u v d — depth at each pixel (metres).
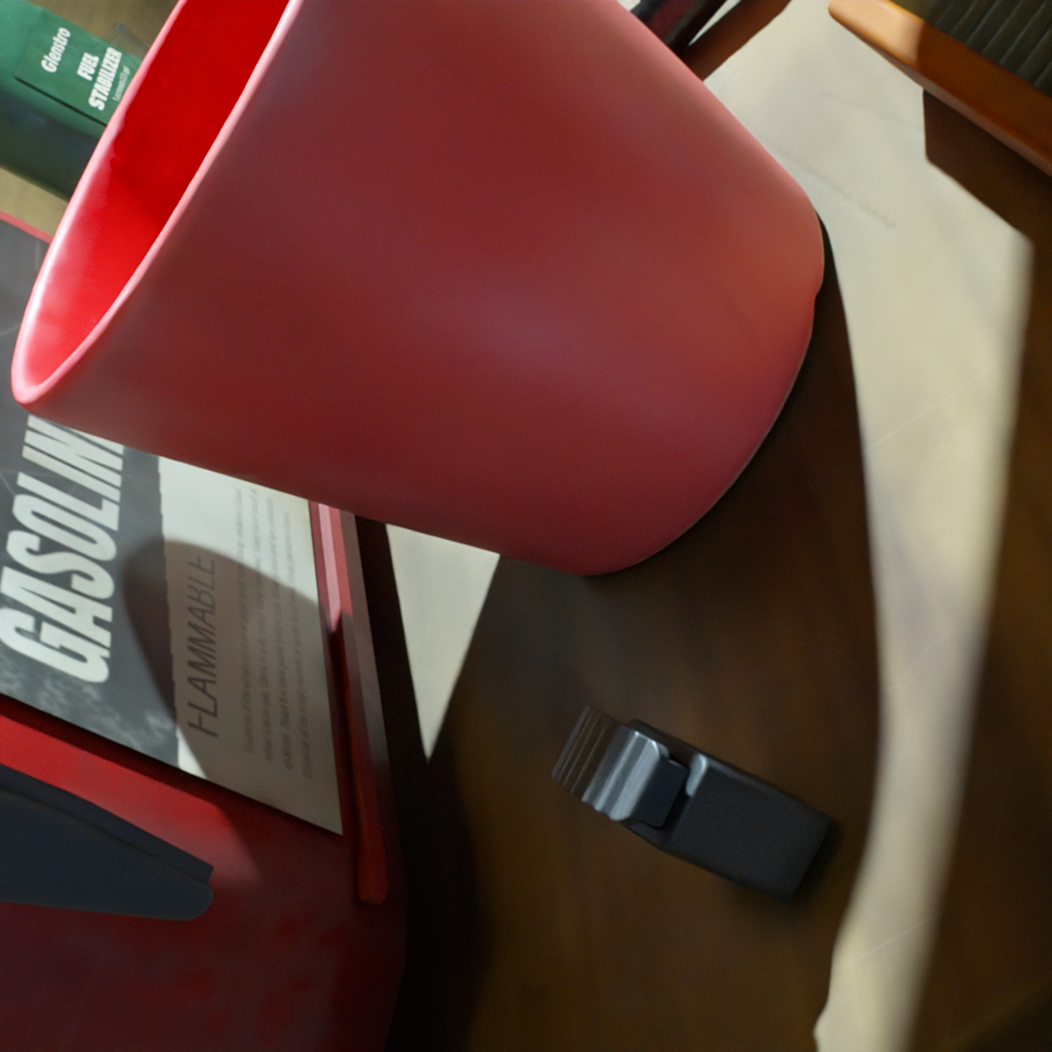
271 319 0.207
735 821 0.188
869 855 0.189
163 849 0.081
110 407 0.221
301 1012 0.230
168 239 0.197
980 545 0.194
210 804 0.236
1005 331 0.205
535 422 0.227
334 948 0.236
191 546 0.282
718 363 0.232
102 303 0.276
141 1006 0.221
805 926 0.193
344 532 0.333
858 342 0.233
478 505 0.241
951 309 0.217
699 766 0.186
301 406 0.219
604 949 0.226
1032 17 0.196
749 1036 0.193
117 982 0.219
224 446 0.228
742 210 0.232
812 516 0.226
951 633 0.192
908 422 0.216
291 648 0.277
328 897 0.239
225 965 0.227
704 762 0.186
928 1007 0.170
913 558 0.204
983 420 0.202
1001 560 0.189
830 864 0.194
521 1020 0.236
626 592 0.261
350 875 0.245
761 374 0.236
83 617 0.249
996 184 0.218
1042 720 0.173
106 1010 0.219
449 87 0.202
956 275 0.219
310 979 0.233
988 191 0.219
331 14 0.192
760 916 0.201
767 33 0.297
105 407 0.221
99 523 0.271
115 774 0.229
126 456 0.292
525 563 0.294
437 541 0.330
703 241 0.227
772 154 0.277
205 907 0.084
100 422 0.227
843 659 0.208
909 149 0.241
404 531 0.347
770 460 0.241
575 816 0.247
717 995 0.201
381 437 0.225
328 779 0.255
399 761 0.304
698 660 0.236
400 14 0.197
